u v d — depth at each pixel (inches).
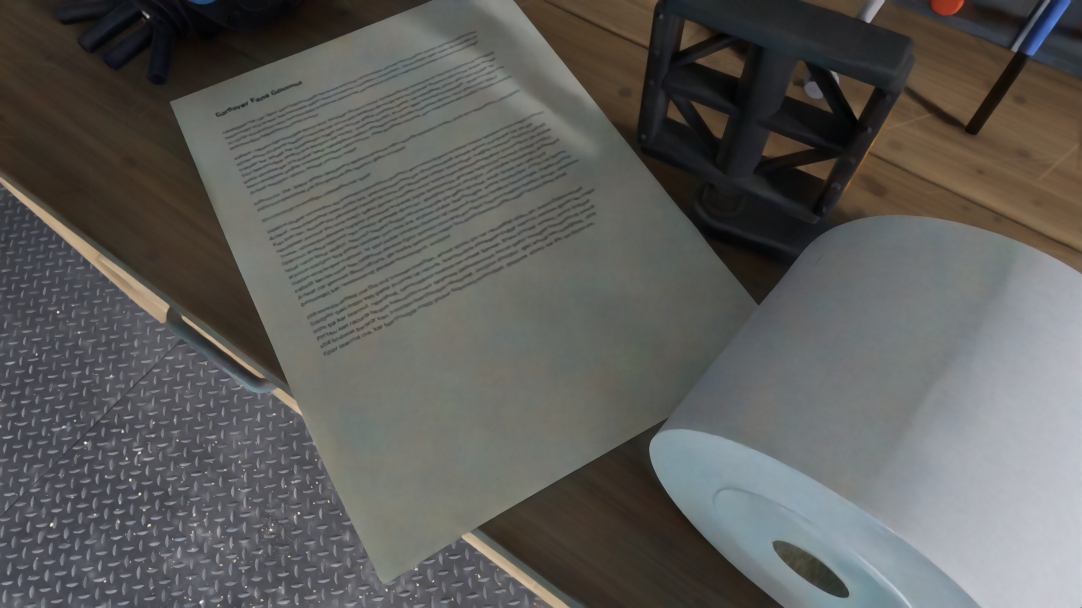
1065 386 7.47
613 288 13.66
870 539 7.20
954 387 7.41
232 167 15.24
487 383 12.83
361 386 12.85
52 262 56.25
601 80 16.20
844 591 8.97
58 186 15.14
